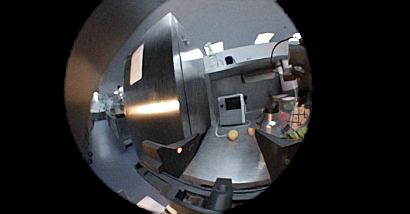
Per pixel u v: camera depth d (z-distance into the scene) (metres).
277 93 0.546
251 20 0.865
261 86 0.660
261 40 1.431
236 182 0.099
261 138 0.053
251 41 1.586
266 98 0.625
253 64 0.459
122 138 1.304
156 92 0.356
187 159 0.074
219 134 0.438
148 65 0.399
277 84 0.545
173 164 0.056
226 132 0.438
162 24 0.369
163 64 0.338
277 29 0.770
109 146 1.124
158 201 0.253
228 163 0.189
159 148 0.050
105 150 0.900
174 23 0.379
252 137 0.285
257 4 0.457
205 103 0.675
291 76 0.094
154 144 0.055
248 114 0.626
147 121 0.401
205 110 0.639
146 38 0.446
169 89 0.317
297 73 0.076
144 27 0.979
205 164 0.216
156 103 0.356
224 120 0.536
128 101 0.551
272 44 0.550
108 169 0.447
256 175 0.087
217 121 0.686
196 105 0.463
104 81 2.509
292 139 0.097
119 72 2.305
